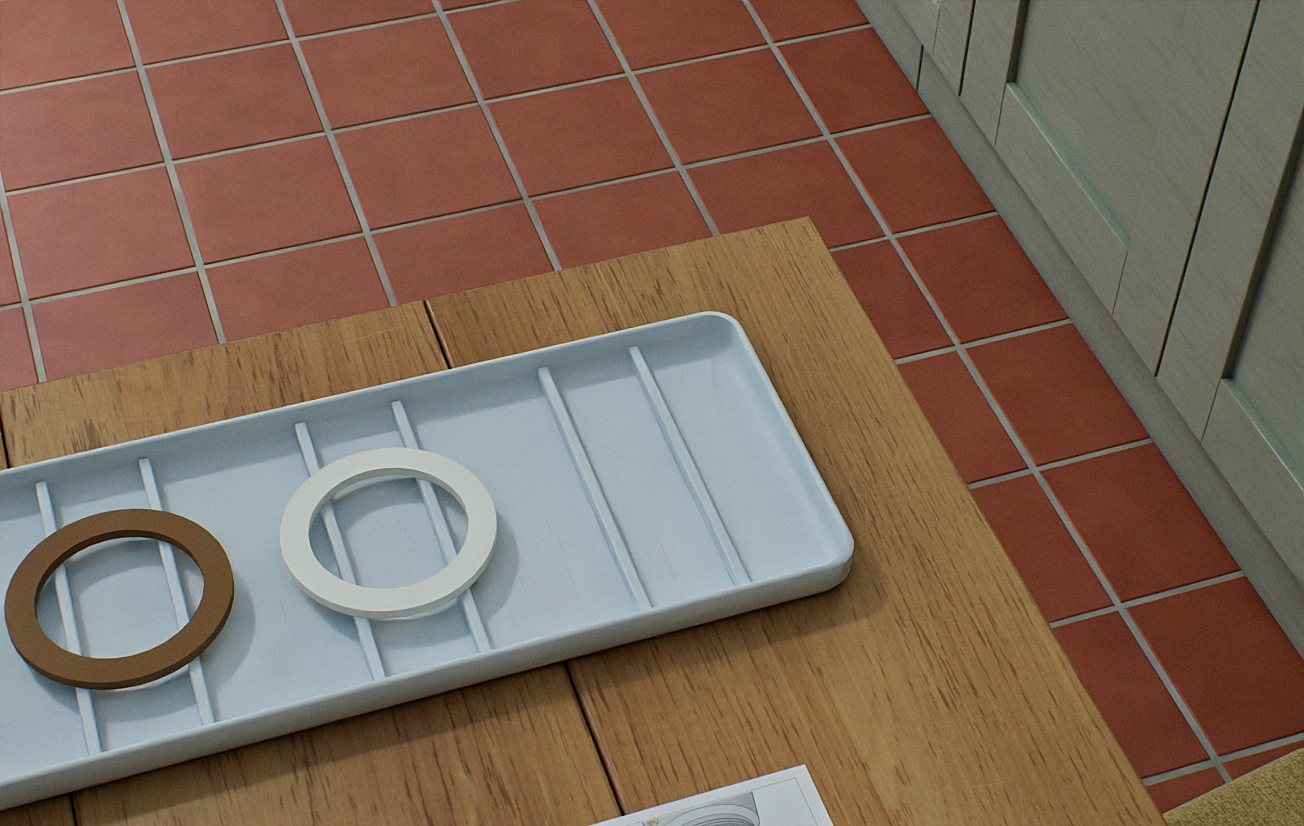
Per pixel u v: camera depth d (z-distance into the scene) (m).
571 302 0.822
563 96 2.104
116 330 1.869
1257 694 1.628
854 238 1.970
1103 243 1.669
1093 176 1.676
